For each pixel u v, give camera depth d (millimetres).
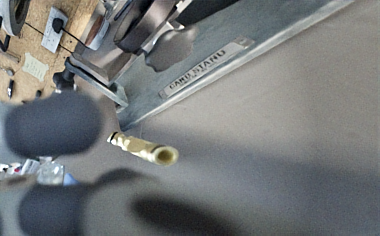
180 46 95
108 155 225
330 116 70
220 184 98
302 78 82
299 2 85
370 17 70
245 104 100
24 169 808
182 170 122
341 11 78
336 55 75
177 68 149
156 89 166
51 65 740
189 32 88
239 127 99
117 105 215
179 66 148
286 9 90
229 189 93
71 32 596
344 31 75
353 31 73
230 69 110
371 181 58
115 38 159
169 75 155
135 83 206
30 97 971
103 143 250
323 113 72
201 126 120
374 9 70
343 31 75
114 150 216
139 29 125
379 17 68
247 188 87
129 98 207
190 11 159
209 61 121
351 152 63
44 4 532
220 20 125
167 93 149
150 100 168
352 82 68
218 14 128
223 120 108
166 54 100
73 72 188
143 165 160
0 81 894
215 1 135
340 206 62
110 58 351
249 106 98
